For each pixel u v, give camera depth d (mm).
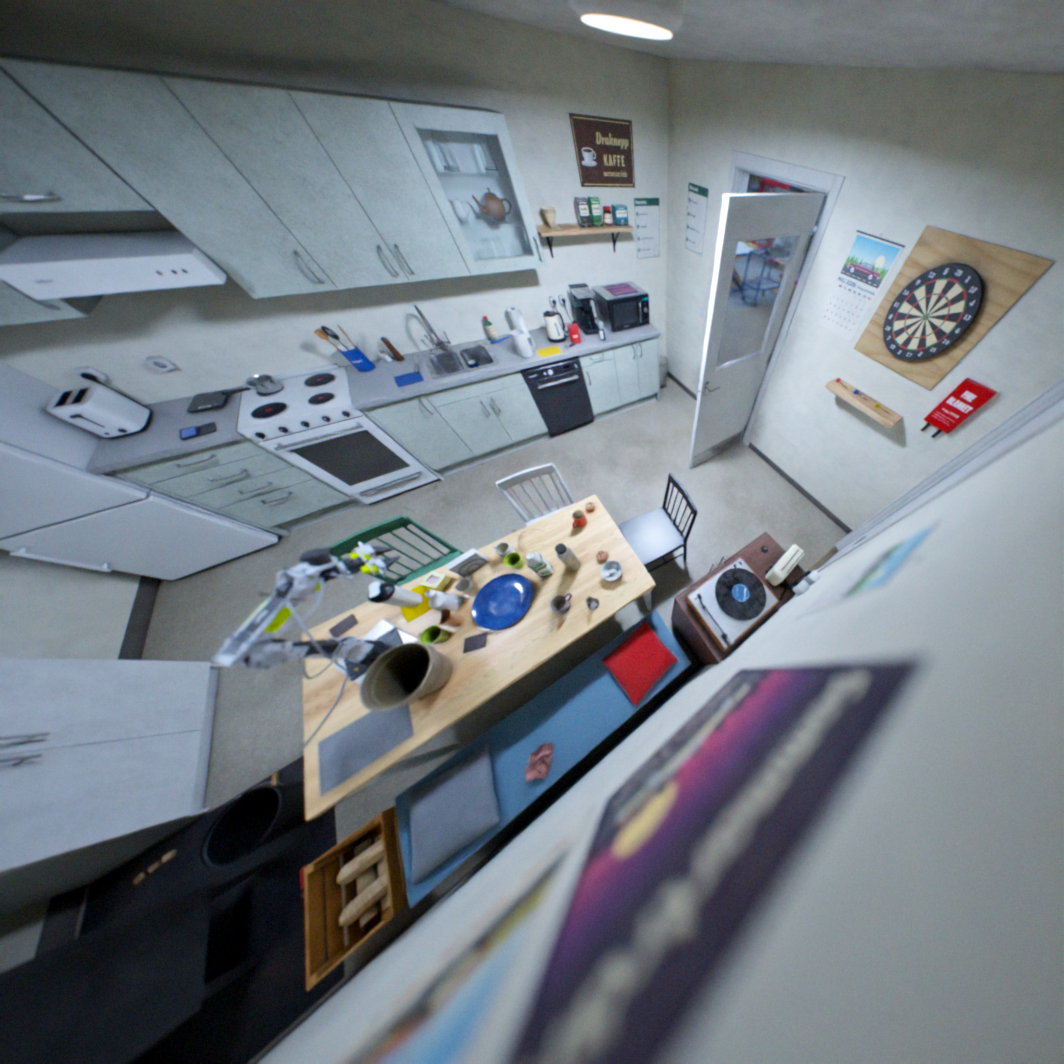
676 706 1140
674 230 2677
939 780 159
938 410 1670
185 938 1065
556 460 2941
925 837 140
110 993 911
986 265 1289
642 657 1514
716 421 2680
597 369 2806
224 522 1900
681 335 3352
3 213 1189
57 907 1188
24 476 1334
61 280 1162
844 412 2180
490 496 2616
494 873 879
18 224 1217
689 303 2984
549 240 2285
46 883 1116
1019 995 87
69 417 1420
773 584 1517
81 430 1515
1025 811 122
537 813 1431
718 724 535
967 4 610
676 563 2403
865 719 246
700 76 1875
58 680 1231
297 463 1930
